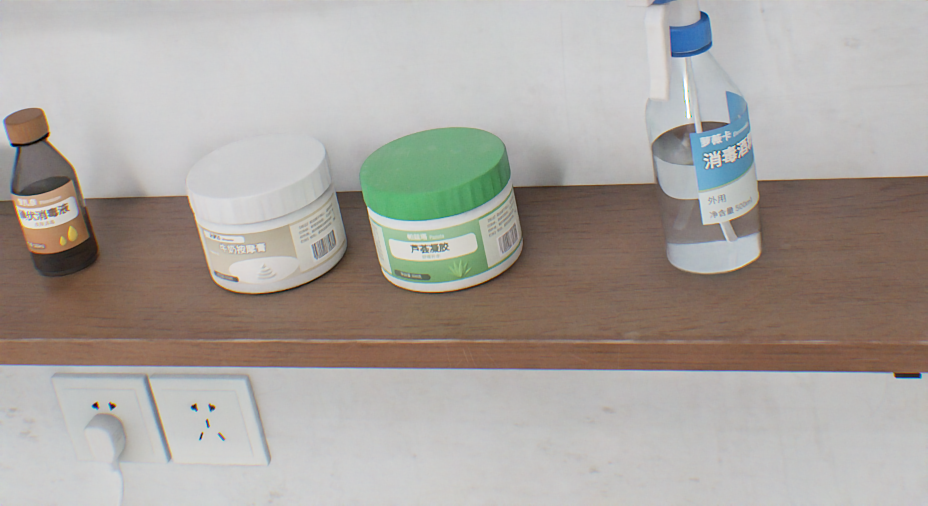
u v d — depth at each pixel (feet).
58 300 3.898
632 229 3.739
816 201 3.712
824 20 3.659
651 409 4.205
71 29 4.193
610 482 4.334
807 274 3.445
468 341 3.440
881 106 3.707
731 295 3.422
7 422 4.816
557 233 3.781
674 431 4.215
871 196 3.691
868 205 3.657
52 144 4.358
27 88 4.305
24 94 4.315
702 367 3.313
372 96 4.042
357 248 3.879
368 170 3.673
